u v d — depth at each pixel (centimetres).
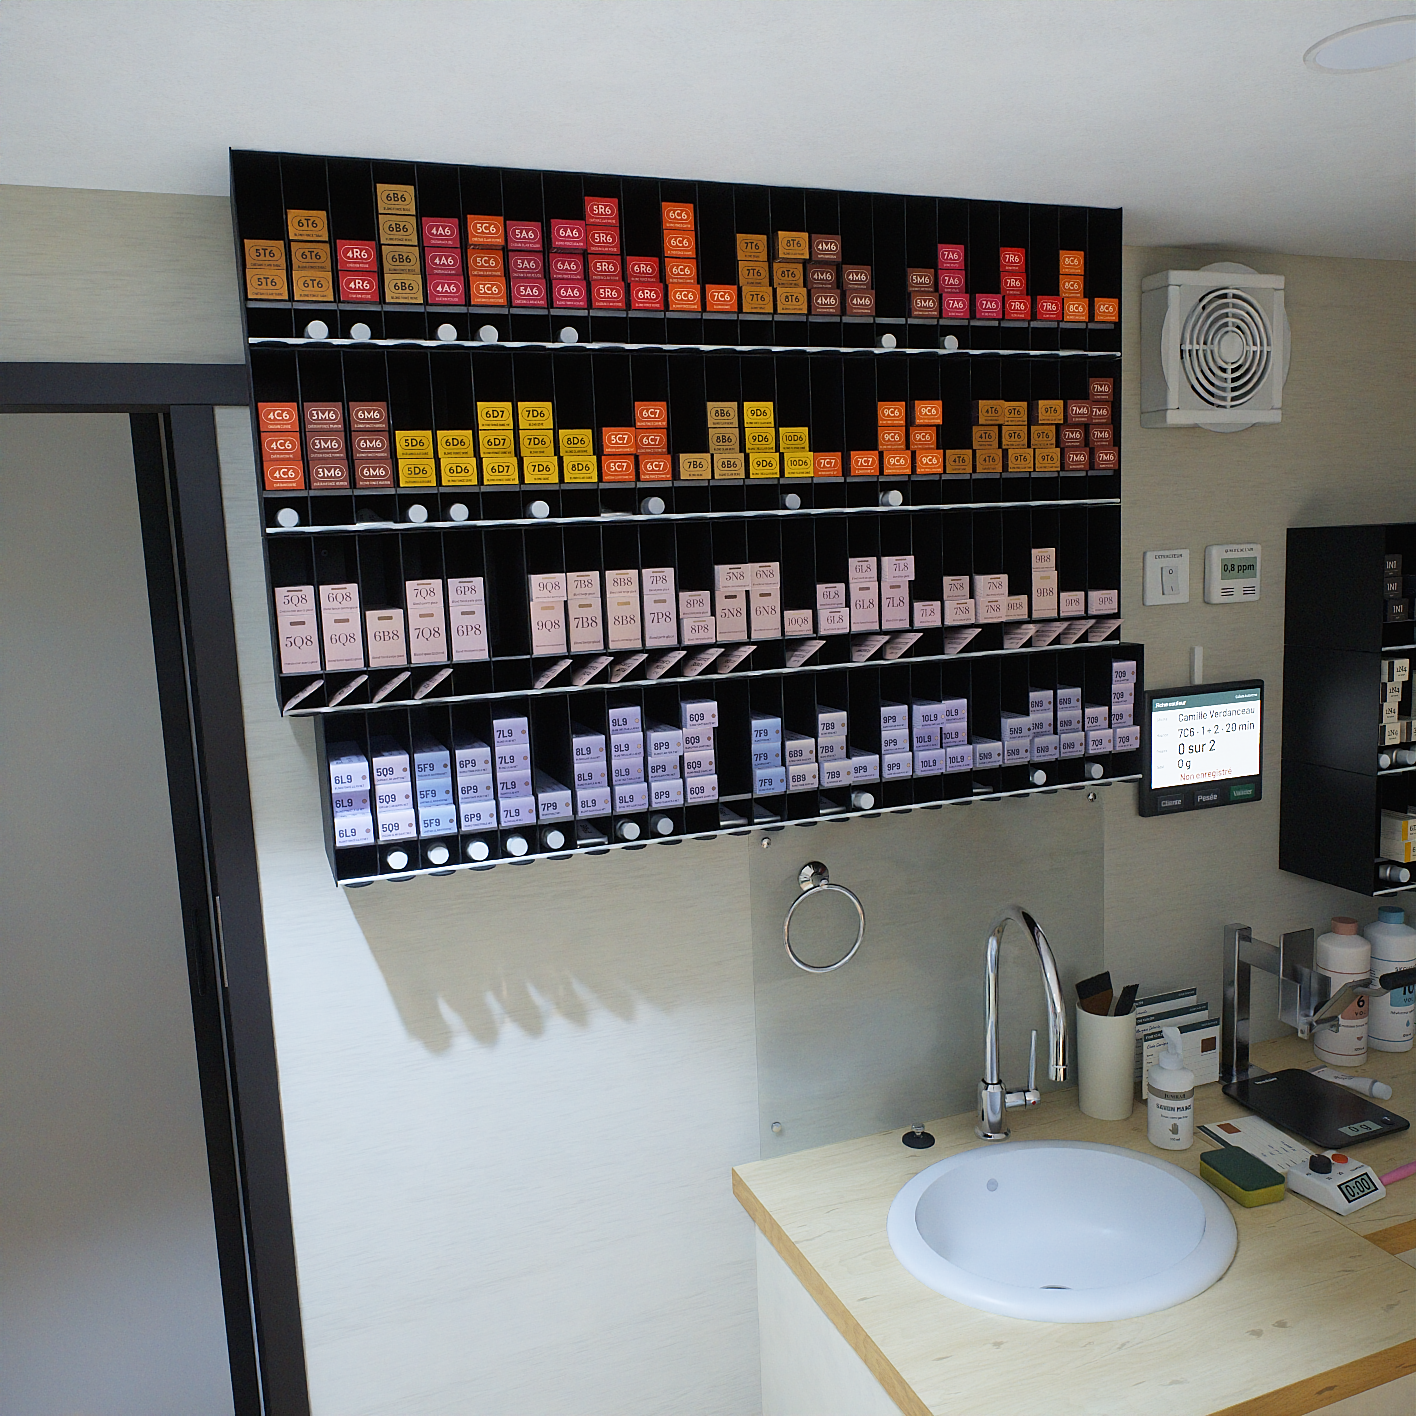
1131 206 159.1
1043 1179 173.7
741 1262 177.9
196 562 139.8
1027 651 161.5
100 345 135.0
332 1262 156.2
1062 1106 189.6
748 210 148.1
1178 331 179.3
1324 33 104.1
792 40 100.8
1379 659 184.6
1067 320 158.4
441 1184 160.2
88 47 96.4
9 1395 230.4
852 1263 151.2
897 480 153.4
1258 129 129.3
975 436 156.2
